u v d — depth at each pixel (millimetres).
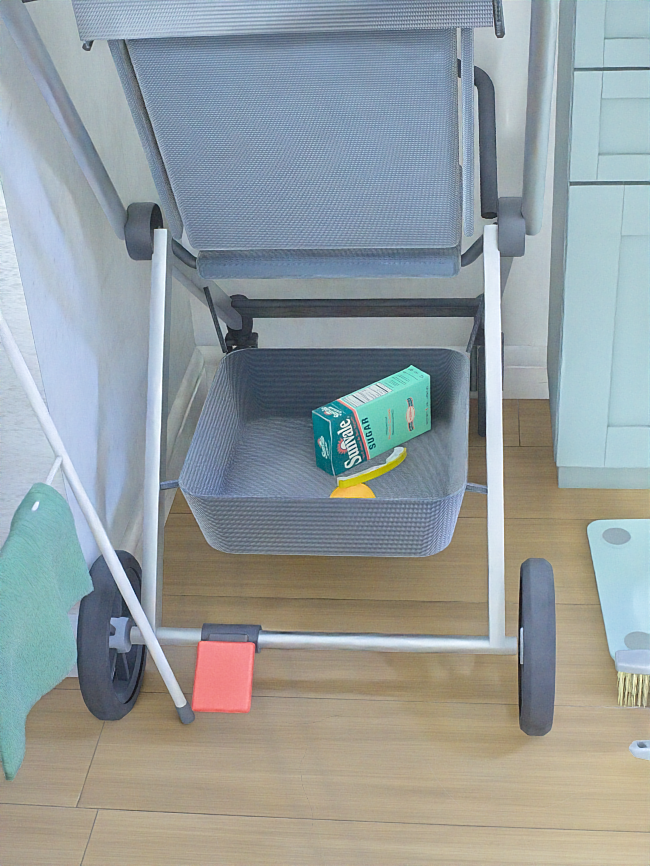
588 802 1436
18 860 1416
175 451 1994
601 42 1518
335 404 1684
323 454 1694
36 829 1452
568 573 1775
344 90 1287
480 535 1860
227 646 1511
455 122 1324
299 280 2104
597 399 1793
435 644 1510
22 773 1525
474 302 1914
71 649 1278
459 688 1602
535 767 1485
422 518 1501
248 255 1569
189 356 2149
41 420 1343
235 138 1362
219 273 1579
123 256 1745
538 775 1474
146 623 1495
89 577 1377
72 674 1659
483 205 1591
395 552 1549
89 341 1596
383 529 1522
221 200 1457
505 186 1975
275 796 1473
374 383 1724
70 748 1555
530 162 1359
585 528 1858
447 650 1510
